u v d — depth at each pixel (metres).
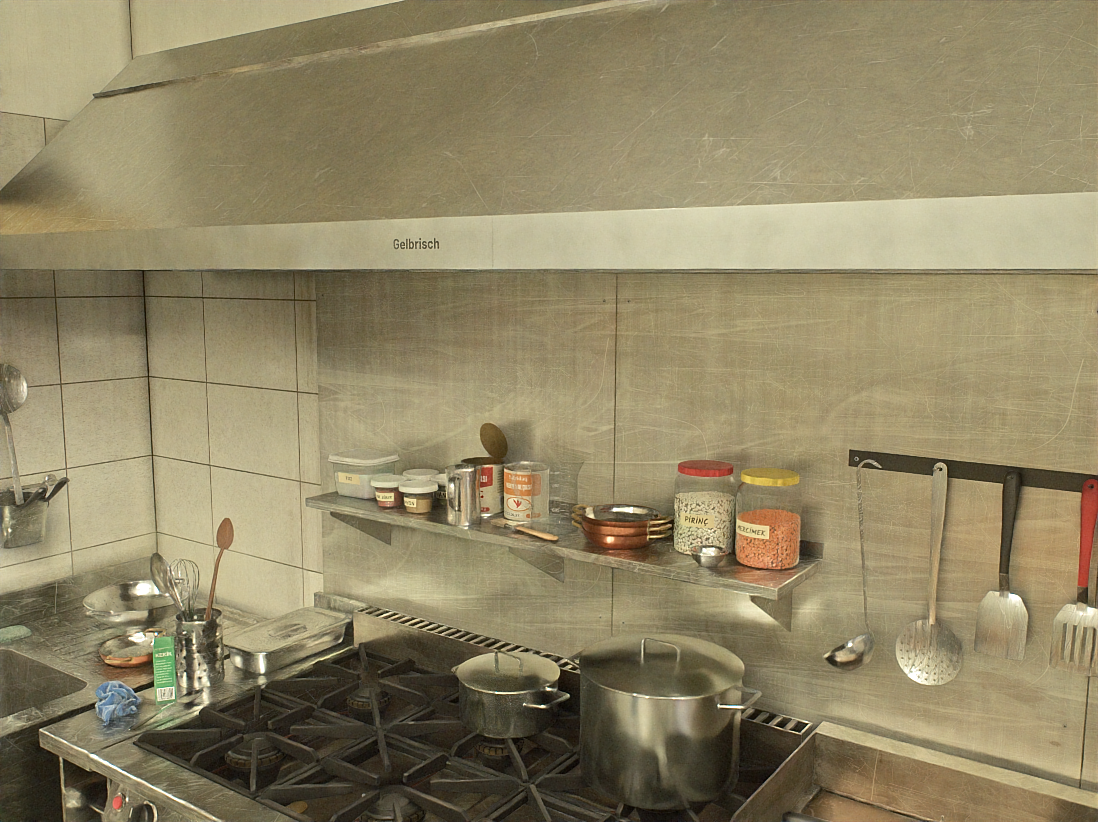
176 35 2.828
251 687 2.297
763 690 1.990
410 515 2.207
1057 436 1.633
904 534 1.794
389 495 2.275
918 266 1.063
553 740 1.999
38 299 2.788
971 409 1.705
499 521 2.111
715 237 1.193
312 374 2.659
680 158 1.283
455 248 1.426
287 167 1.763
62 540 2.904
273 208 1.679
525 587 2.312
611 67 1.513
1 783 2.124
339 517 2.391
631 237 1.259
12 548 2.785
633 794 1.733
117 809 1.978
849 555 1.857
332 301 2.575
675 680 1.741
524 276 2.215
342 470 2.624
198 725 2.151
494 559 2.356
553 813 1.797
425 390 2.423
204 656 2.334
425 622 2.464
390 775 2.314
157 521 3.149
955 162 1.067
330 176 1.669
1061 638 1.629
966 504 1.727
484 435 2.273
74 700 2.290
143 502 3.112
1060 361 1.618
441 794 2.230
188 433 3.004
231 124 2.007
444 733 2.405
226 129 2.000
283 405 2.741
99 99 2.484
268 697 2.238
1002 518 1.655
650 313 2.043
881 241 1.082
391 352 2.474
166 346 3.020
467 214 1.410
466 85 1.679
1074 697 1.662
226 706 2.190
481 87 1.651
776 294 1.883
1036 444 1.653
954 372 1.714
